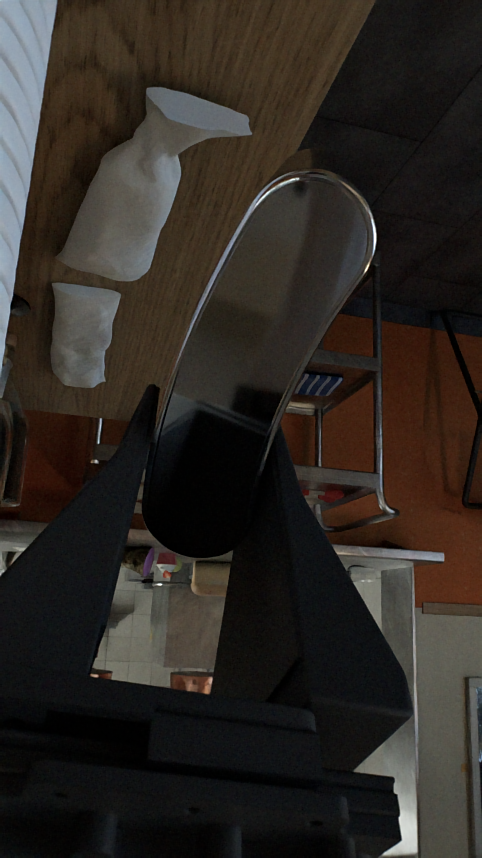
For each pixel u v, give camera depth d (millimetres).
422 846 2037
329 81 347
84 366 713
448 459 2404
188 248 511
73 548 122
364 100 1533
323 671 119
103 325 616
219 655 169
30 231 498
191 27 318
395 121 1592
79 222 464
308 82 348
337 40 322
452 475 2391
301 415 2293
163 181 402
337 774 114
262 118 374
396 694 121
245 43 326
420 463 2369
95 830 98
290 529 143
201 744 105
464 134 1624
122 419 976
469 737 2151
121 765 104
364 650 126
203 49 331
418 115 1570
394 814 112
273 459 159
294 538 141
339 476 1709
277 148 398
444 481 2376
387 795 114
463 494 2267
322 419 2234
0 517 1953
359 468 2301
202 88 355
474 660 2235
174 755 102
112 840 98
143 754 104
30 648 106
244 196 445
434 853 2041
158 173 396
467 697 2186
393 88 1494
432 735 2133
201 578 2371
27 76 107
